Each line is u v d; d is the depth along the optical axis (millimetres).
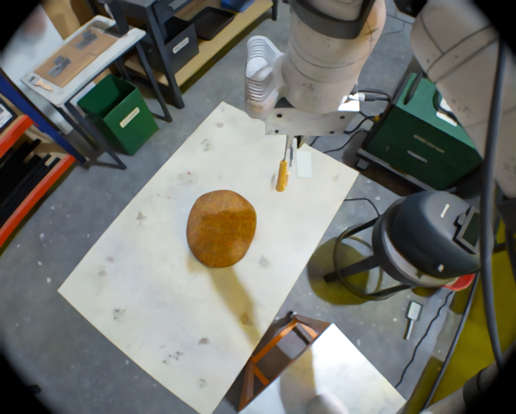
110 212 1670
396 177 1593
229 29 2099
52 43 1481
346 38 152
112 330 709
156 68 1888
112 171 1785
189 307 737
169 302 742
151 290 754
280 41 2296
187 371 673
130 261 785
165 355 687
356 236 1614
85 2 1569
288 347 1380
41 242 1588
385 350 1365
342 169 907
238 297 748
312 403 601
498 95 75
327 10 135
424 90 1270
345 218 1658
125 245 804
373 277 1519
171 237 814
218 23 2128
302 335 1403
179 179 891
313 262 1554
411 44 115
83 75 1148
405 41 2342
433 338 1381
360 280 1513
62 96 1100
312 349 666
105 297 743
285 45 2274
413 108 1221
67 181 1757
